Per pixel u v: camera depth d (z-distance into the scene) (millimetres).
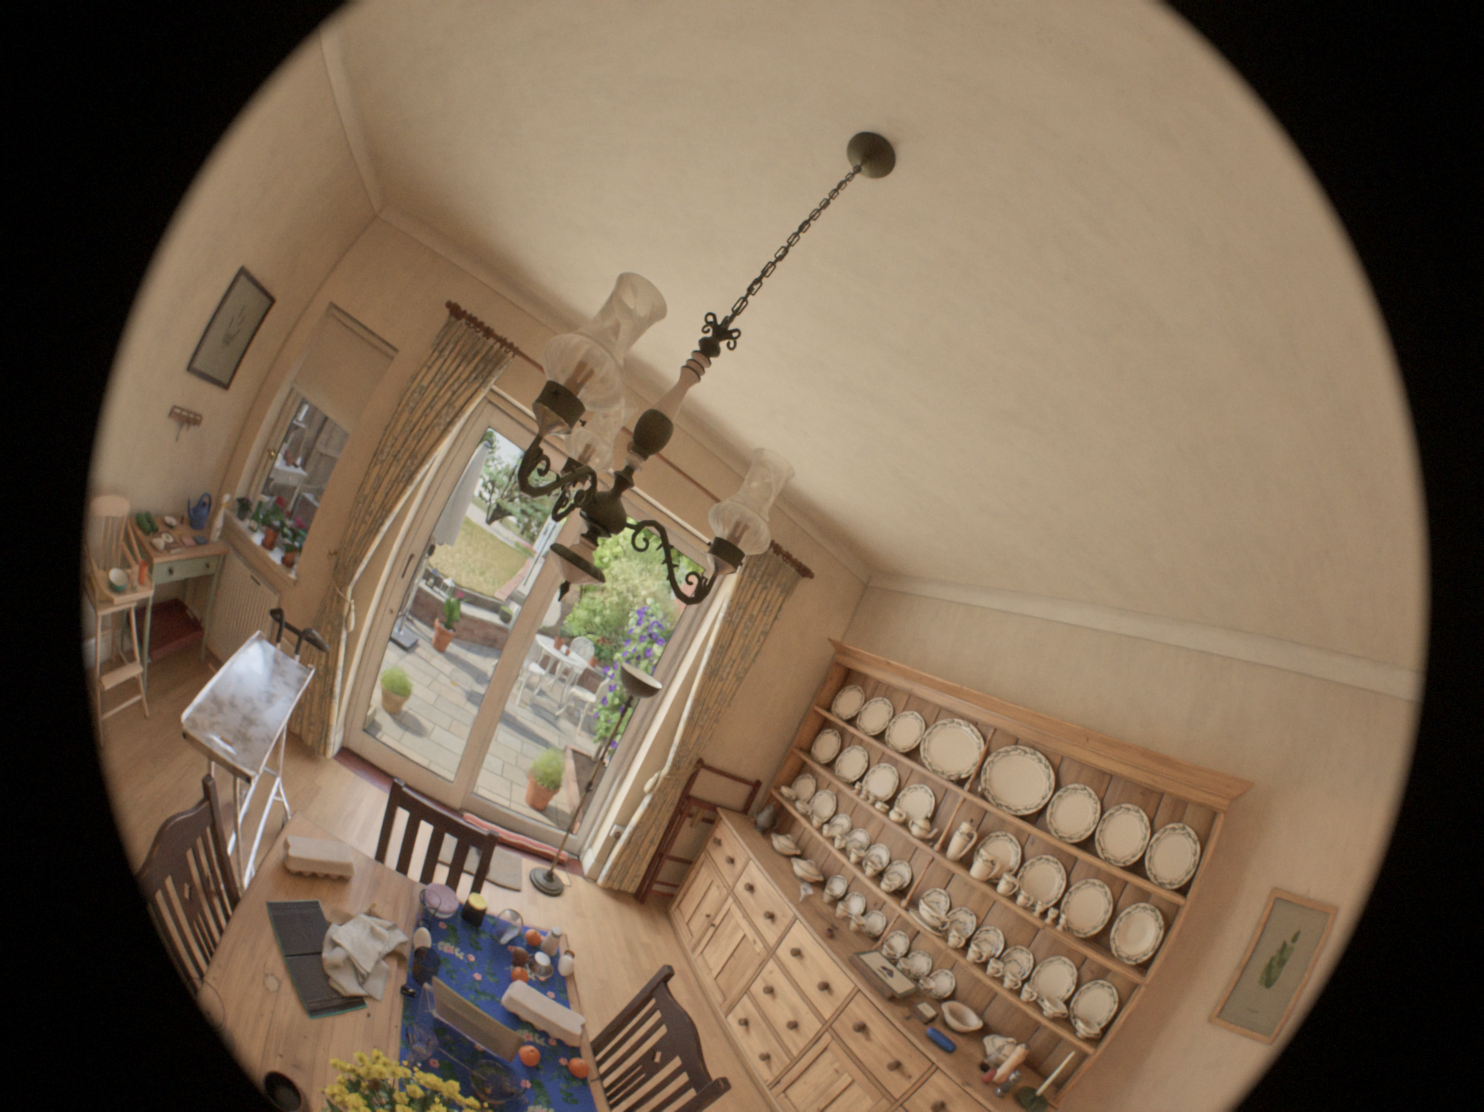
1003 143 444
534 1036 630
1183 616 1212
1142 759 1092
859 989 1336
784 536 2963
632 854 2494
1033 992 956
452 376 1702
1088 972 898
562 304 1884
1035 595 2026
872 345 1246
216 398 673
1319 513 350
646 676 2501
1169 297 454
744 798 3052
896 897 1777
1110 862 1075
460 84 527
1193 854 789
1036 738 1581
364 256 1280
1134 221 387
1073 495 1231
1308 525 409
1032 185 489
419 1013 455
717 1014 1739
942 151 540
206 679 821
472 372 1780
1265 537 603
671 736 2709
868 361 1327
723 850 2498
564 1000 822
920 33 301
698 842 2898
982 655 2248
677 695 2702
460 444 2003
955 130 477
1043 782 1560
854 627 3281
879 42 356
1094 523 1260
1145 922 822
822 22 349
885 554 2837
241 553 1124
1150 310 520
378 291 1411
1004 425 1197
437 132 742
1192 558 961
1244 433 496
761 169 796
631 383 2315
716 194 931
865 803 2179
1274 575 633
